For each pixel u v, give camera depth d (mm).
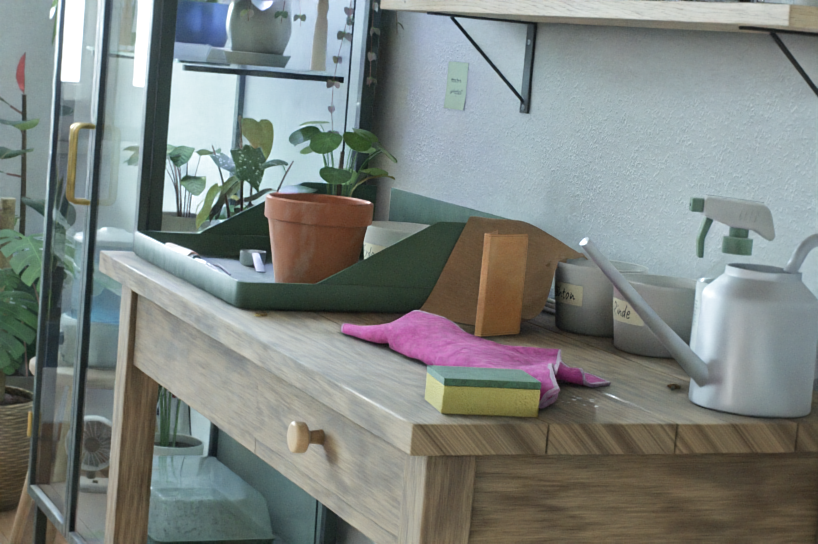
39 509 3781
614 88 2510
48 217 3701
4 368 4327
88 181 3395
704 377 1853
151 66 3049
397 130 3189
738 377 1832
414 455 1659
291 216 2322
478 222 2349
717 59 2281
